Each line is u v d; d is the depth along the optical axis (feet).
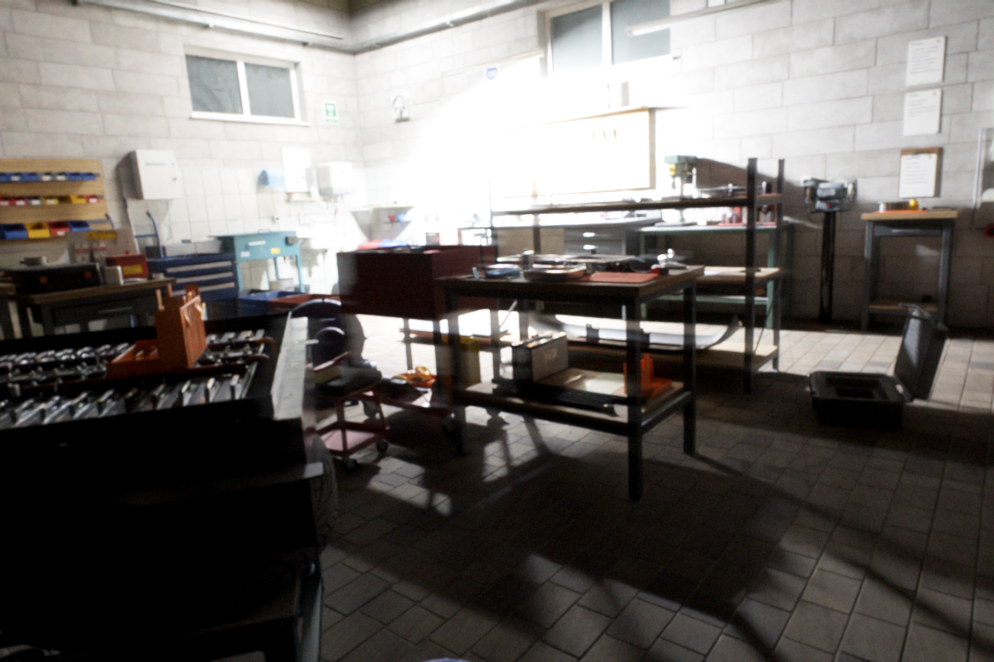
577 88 20.485
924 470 8.047
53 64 18.319
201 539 2.720
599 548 6.706
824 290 16.363
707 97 18.054
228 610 3.296
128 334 4.864
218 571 3.217
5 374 3.894
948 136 14.878
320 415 11.632
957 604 5.500
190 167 21.589
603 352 13.106
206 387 3.177
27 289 10.537
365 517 7.686
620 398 8.242
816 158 16.649
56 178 18.041
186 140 21.417
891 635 5.172
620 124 19.686
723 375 12.637
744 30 17.133
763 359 11.900
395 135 25.866
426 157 25.052
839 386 10.614
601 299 7.439
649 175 19.551
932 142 15.084
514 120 21.514
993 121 14.328
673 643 5.241
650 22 16.696
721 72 17.699
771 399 11.049
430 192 25.266
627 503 7.649
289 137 24.443
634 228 18.689
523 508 7.672
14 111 17.689
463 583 6.228
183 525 2.689
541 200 22.137
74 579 2.609
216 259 14.374
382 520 7.586
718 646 5.167
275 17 23.608
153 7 20.294
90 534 2.596
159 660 3.291
